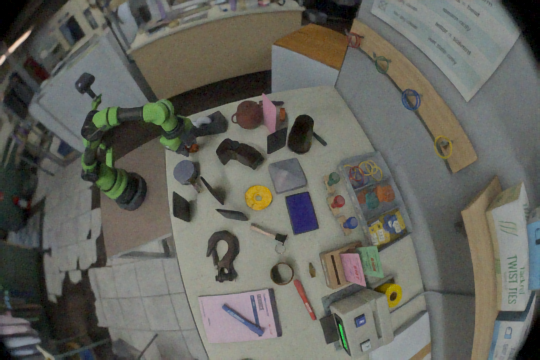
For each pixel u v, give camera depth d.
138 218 0.686
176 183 0.563
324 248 0.485
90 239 1.366
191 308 0.435
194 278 0.466
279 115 0.638
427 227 0.401
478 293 0.105
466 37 0.106
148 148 0.803
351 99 0.618
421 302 0.396
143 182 0.714
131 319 1.121
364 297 0.366
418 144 0.379
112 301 1.164
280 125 0.623
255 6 1.100
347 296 0.422
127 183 0.612
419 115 0.342
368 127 0.582
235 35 1.314
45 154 1.283
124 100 1.489
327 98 0.667
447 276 0.313
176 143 0.441
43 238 1.336
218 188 0.552
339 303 0.398
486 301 0.089
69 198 1.535
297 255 0.482
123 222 0.681
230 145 0.523
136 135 1.762
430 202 0.379
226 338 0.398
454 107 0.226
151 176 0.750
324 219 0.512
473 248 0.130
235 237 0.491
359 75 0.513
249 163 0.528
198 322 0.421
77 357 0.586
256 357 0.382
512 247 0.073
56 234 1.368
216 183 0.558
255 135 0.611
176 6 1.785
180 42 1.196
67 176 1.652
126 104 1.548
